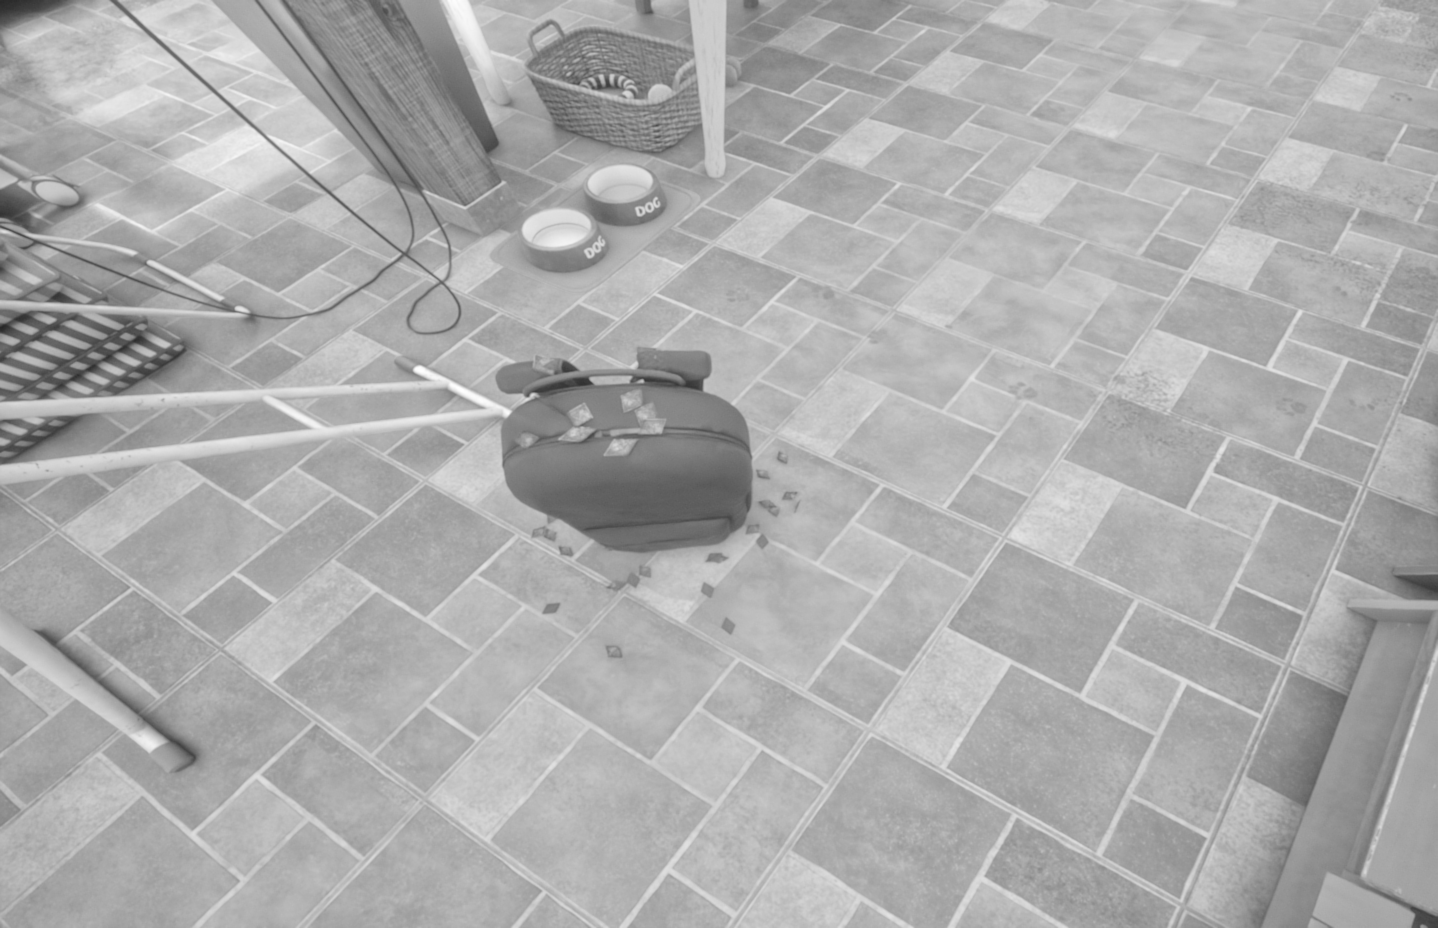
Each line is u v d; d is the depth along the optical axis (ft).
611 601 2.639
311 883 2.176
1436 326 3.232
